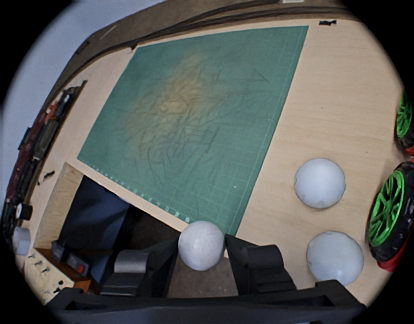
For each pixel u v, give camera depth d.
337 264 0.158
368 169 0.226
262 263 0.101
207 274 1.300
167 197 0.357
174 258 0.156
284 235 0.249
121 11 0.819
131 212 1.824
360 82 0.263
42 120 0.807
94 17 0.906
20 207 0.609
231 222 0.286
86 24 0.982
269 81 0.337
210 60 0.430
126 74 0.601
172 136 0.404
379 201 0.188
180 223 0.329
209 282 1.275
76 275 0.556
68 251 0.573
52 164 0.666
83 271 0.560
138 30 0.701
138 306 0.063
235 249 0.135
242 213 0.282
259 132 0.313
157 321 0.062
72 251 0.596
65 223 1.348
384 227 0.157
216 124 0.360
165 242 0.153
